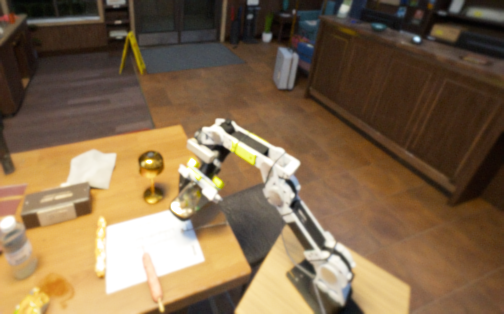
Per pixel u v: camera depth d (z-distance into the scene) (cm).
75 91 371.1
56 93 364.7
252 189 145.7
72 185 100.4
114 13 483.3
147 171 95.1
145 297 76.2
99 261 81.8
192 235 92.9
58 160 122.7
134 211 100.7
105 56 487.7
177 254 87.0
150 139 138.3
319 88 347.8
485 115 196.3
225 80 415.4
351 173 250.1
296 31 576.7
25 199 94.3
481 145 200.5
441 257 184.6
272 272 85.5
